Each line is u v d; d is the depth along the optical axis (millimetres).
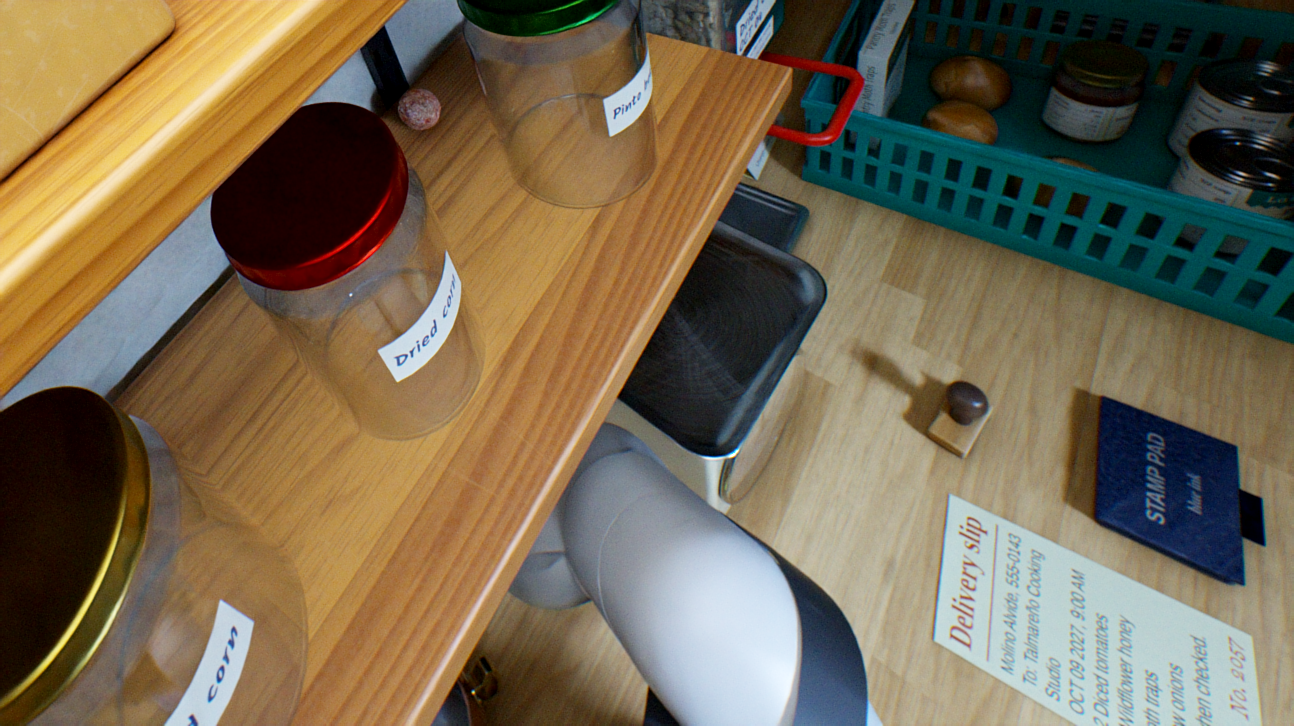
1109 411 615
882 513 630
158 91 143
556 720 604
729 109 428
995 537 591
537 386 343
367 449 350
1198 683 499
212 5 165
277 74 147
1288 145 643
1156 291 672
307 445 363
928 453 650
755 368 583
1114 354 656
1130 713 500
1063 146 813
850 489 650
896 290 764
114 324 434
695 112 435
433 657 278
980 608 564
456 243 425
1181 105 797
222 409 397
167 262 451
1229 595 525
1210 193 657
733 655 261
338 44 157
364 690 278
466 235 427
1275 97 679
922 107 914
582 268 383
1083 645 531
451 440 339
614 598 306
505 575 295
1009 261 746
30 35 136
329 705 278
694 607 272
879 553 610
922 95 928
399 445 346
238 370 412
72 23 142
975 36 971
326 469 350
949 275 756
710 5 577
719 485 609
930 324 728
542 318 369
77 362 422
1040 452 623
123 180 127
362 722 270
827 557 621
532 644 648
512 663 643
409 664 279
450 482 324
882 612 583
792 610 269
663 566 287
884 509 631
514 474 317
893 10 855
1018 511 599
